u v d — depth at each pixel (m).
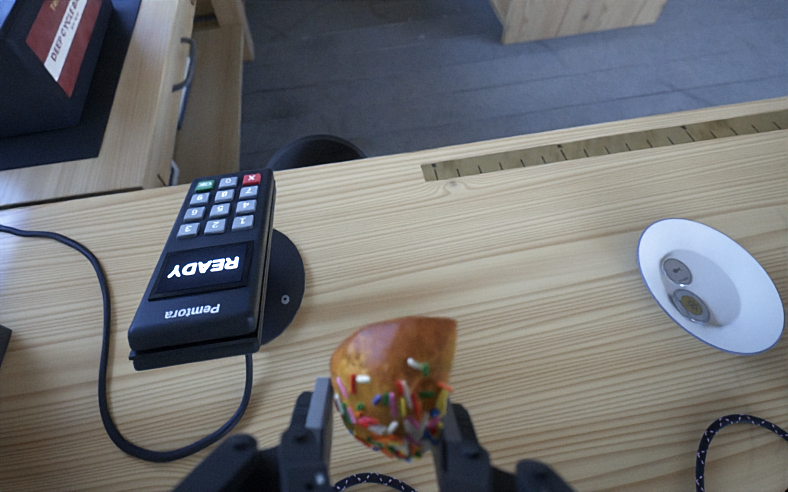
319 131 1.645
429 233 0.486
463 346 0.413
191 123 1.456
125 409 0.400
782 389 0.374
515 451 0.362
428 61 1.838
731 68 1.691
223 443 0.145
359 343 0.169
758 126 0.542
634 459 0.353
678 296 0.417
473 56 1.836
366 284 0.456
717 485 0.338
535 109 1.635
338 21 2.046
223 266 0.320
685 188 0.498
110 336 0.441
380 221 0.499
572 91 1.676
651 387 0.383
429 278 0.455
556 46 1.837
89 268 0.488
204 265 0.323
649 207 0.486
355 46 1.929
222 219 0.371
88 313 0.457
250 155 1.597
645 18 1.854
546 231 0.478
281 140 1.631
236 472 0.133
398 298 0.444
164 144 0.789
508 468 0.355
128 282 0.475
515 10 1.736
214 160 1.354
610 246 0.462
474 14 2.006
